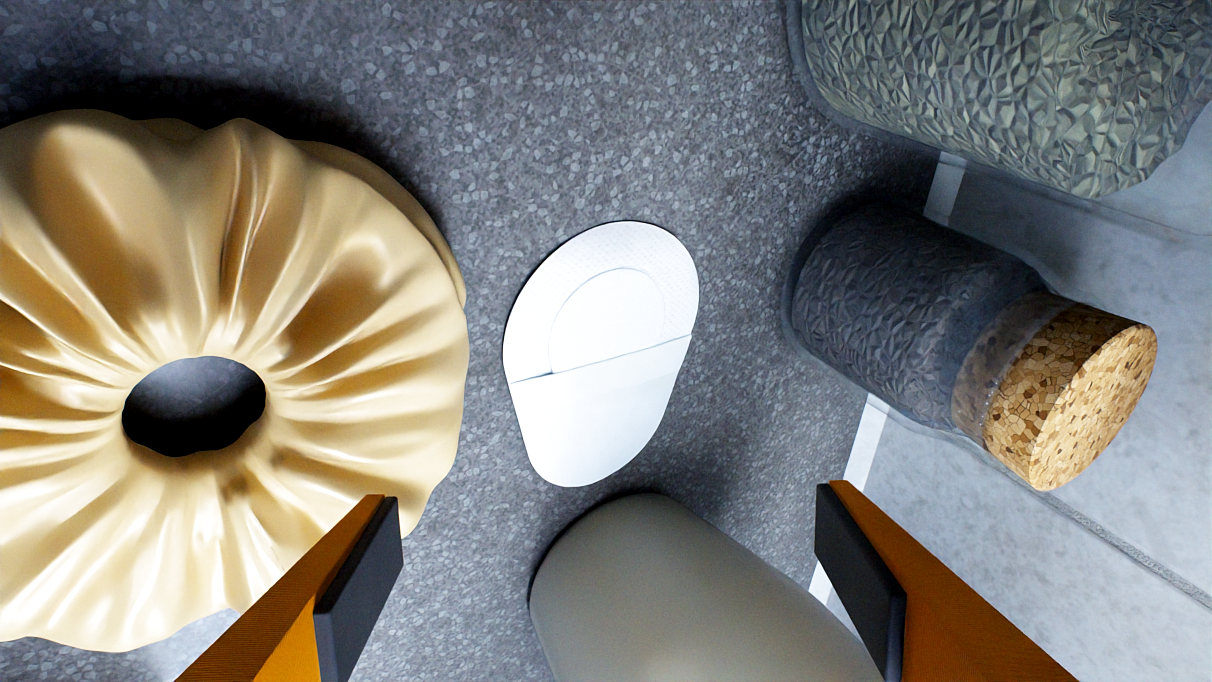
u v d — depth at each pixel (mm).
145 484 140
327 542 104
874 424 301
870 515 108
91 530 131
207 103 137
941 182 257
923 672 86
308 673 88
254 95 140
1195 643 220
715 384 246
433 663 235
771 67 200
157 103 133
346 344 146
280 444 150
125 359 127
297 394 146
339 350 145
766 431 272
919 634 87
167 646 183
